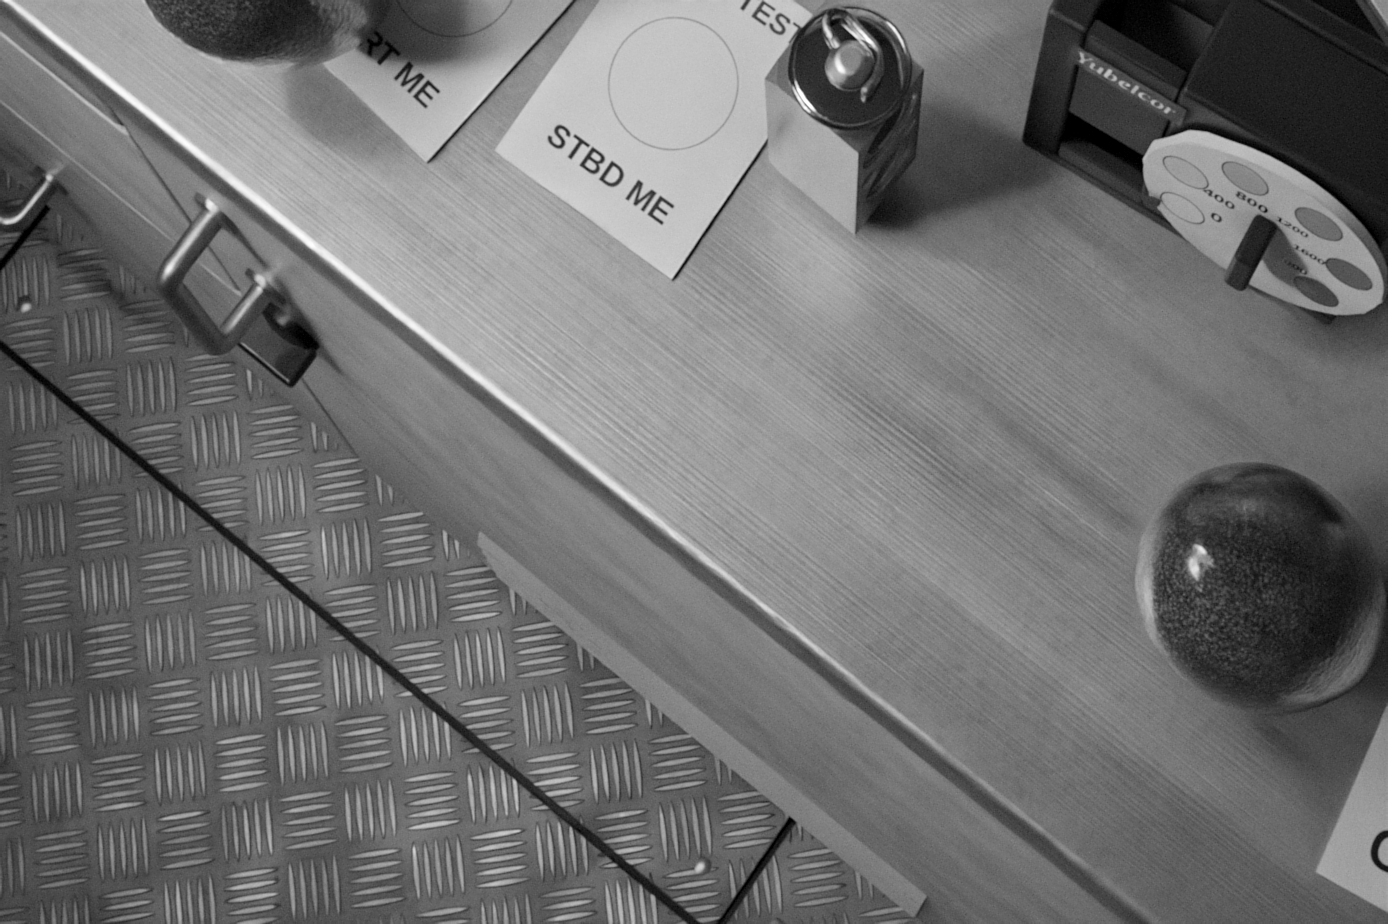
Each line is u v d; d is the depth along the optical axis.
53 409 1.729
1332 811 0.758
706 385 0.791
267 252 1.086
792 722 1.171
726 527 0.781
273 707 1.679
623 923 1.643
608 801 1.661
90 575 1.702
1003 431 0.787
